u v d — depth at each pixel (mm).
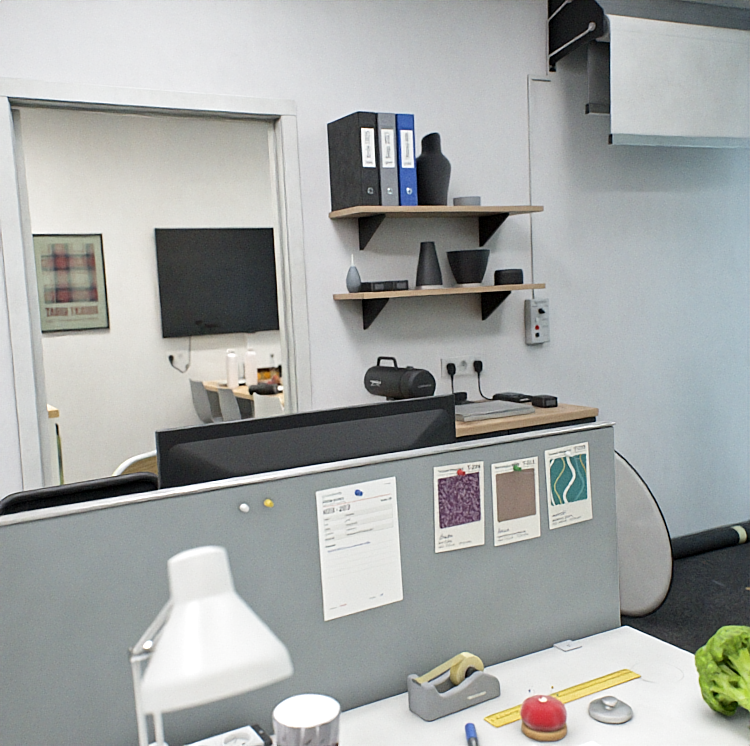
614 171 4234
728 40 4095
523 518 1625
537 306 4002
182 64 3198
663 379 4479
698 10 4180
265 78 3353
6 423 2984
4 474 2992
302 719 1129
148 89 3132
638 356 4386
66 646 1242
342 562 1446
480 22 3810
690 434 4595
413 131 3378
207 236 6928
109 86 3068
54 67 2992
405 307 3715
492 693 1479
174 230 6799
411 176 3386
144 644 1001
